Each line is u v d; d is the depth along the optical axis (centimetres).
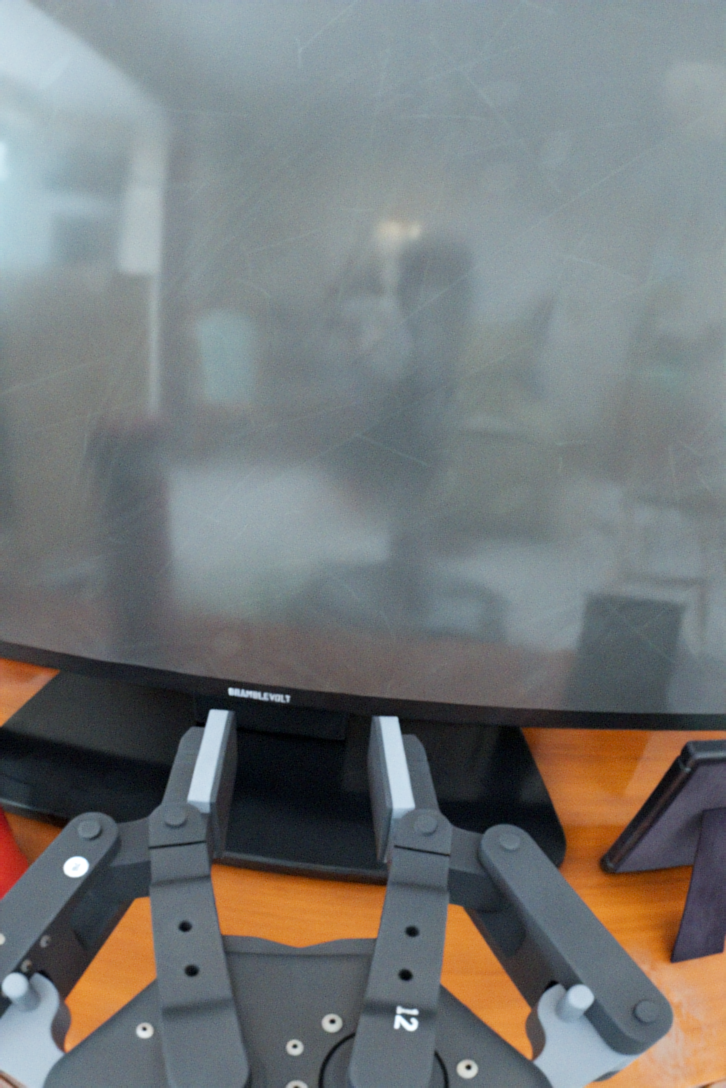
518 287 25.7
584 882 30.2
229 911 27.2
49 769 33.5
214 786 12.1
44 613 34.8
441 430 28.8
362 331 27.1
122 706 41.3
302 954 8.4
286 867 29.6
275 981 7.8
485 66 21.4
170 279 26.5
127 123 23.2
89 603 34.2
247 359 28.0
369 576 32.1
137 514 31.6
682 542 30.1
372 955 8.5
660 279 24.8
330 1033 6.9
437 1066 6.4
